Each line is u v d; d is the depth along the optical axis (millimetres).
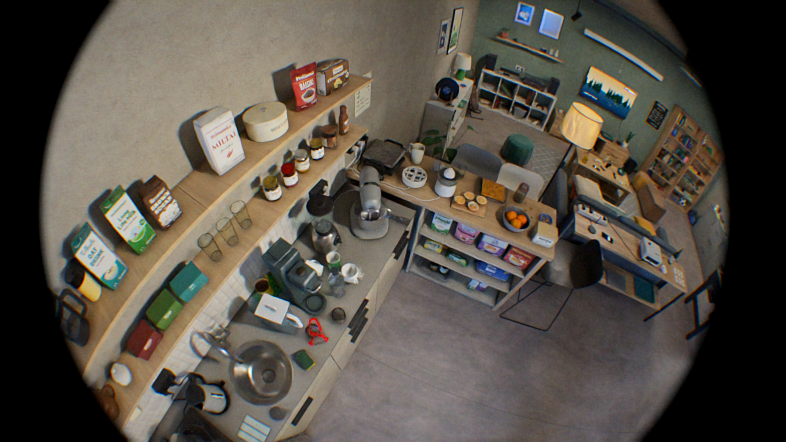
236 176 804
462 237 1980
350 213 1839
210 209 723
